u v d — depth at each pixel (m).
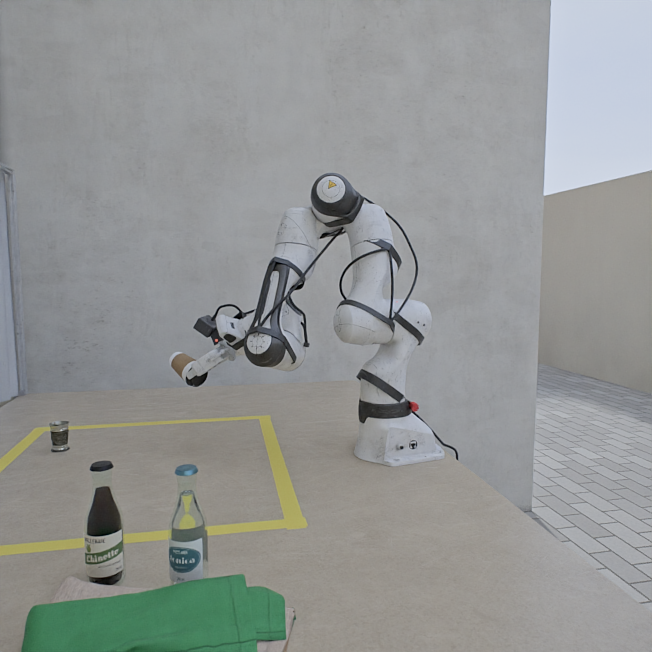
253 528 0.956
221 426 1.595
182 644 0.626
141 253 2.314
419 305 1.320
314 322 2.498
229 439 1.470
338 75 2.410
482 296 2.657
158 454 1.349
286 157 2.399
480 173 2.592
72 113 2.207
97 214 2.264
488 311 2.671
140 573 0.814
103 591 0.704
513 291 2.688
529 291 2.706
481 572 0.815
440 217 2.572
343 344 2.537
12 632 0.680
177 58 2.267
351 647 0.652
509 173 2.622
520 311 2.707
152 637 0.635
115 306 2.314
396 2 2.430
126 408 1.810
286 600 0.746
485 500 1.074
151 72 2.252
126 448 1.396
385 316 1.254
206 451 1.371
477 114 2.560
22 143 2.181
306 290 2.476
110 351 2.328
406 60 2.465
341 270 2.500
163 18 2.241
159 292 2.345
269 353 1.202
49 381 2.290
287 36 2.349
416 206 2.543
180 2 2.249
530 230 2.674
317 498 1.084
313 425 1.605
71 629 0.642
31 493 1.111
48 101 2.185
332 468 1.251
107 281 2.298
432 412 2.663
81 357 2.306
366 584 0.784
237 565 0.836
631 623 0.696
